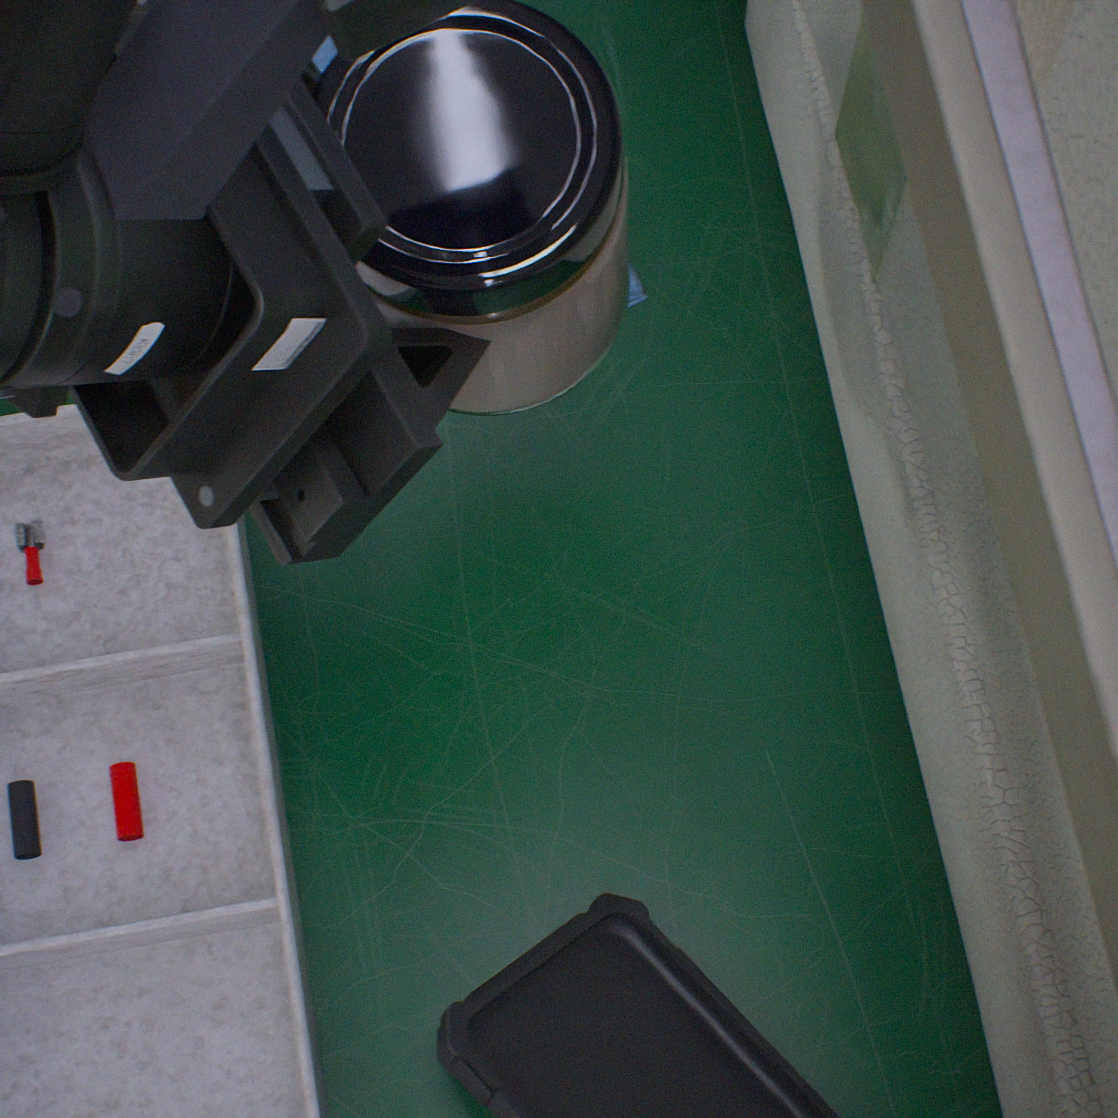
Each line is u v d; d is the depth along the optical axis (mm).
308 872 681
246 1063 659
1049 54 345
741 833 682
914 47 370
